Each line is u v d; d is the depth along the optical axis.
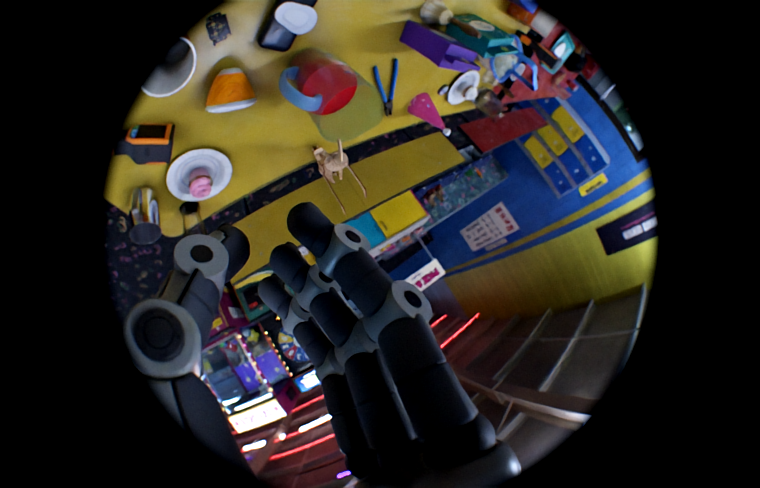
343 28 0.301
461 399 0.052
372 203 1.036
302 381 1.867
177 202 0.405
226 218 1.617
